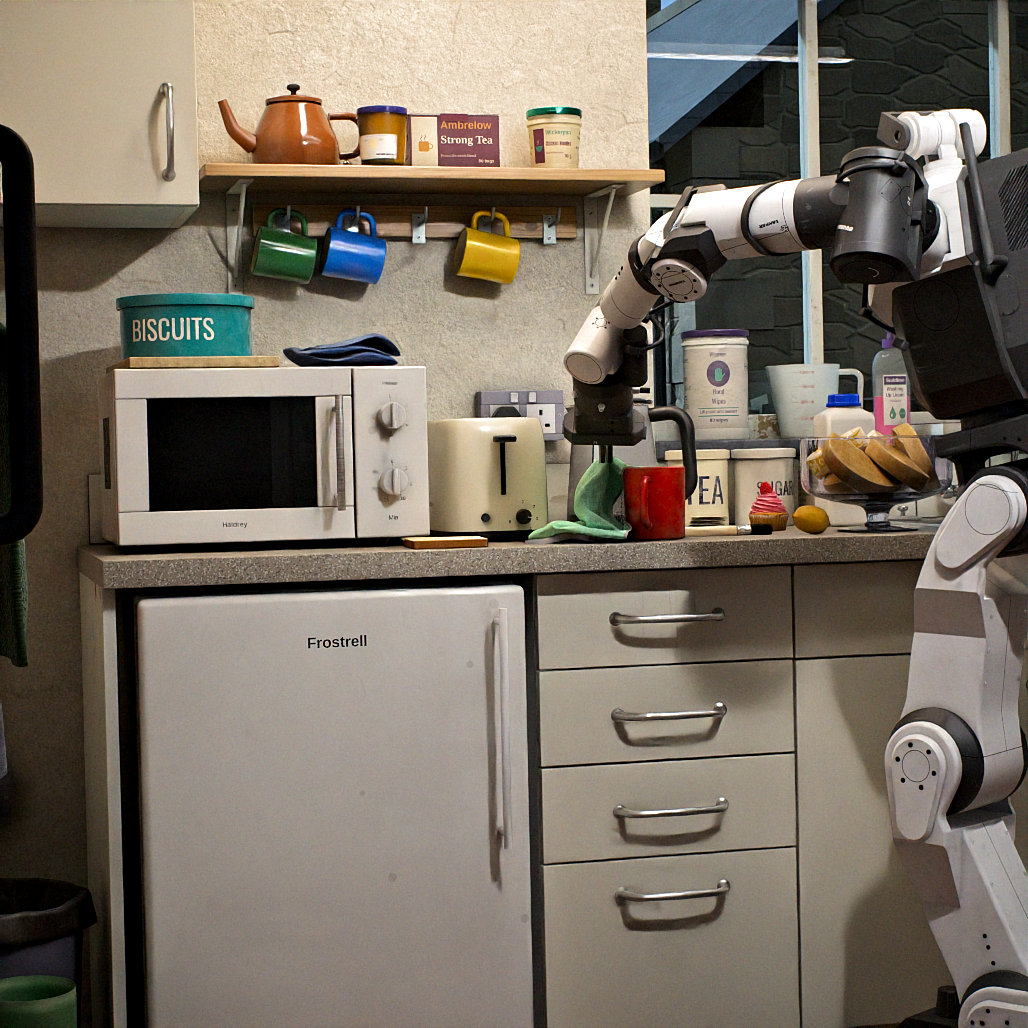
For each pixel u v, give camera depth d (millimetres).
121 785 3297
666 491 3182
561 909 3119
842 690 3227
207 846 2946
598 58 3710
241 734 2955
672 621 3108
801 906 3216
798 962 3217
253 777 2961
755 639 3189
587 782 3126
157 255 3521
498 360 3674
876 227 2597
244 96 3553
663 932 3160
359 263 3511
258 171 3360
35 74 3162
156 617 2922
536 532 3186
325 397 3148
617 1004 3144
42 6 3163
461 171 3444
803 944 3218
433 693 3025
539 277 3690
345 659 2991
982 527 2715
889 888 3253
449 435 3278
